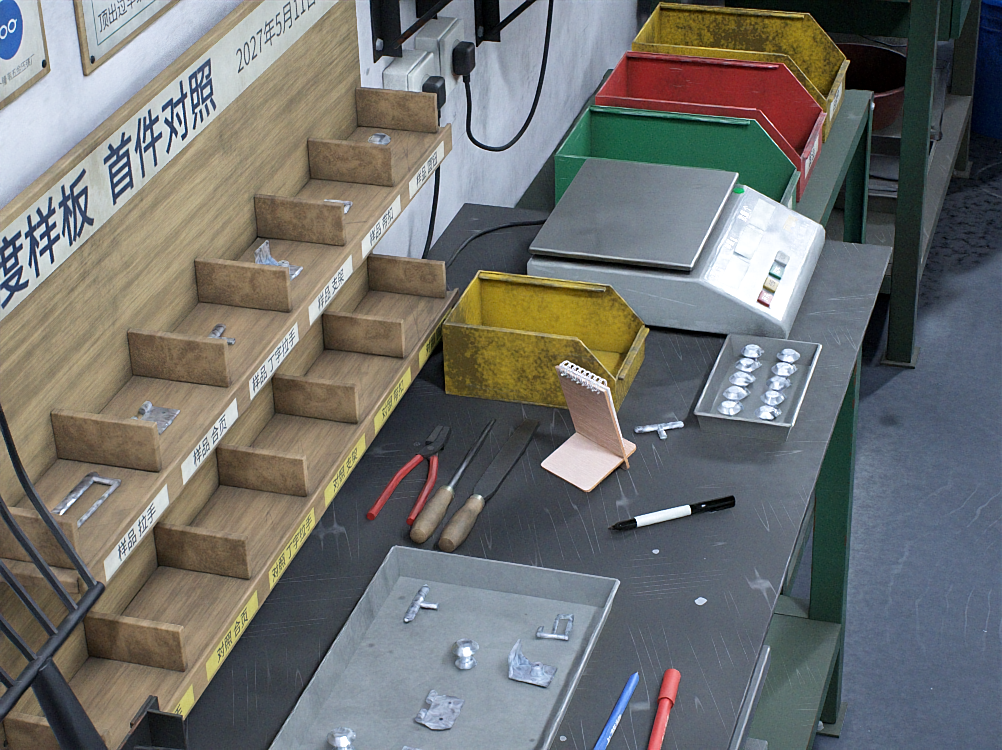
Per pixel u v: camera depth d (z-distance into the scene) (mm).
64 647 2053
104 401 2071
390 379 2562
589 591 2263
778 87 3476
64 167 1937
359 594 2301
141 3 2100
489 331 2603
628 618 2248
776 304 2750
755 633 2219
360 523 2420
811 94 3506
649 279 2743
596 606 2266
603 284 2695
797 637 3196
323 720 2116
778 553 2343
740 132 3277
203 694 2159
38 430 1949
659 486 2468
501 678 2165
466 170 3211
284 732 2053
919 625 3542
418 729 2099
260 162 2371
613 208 2871
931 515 3824
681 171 2968
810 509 3637
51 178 1916
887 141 4680
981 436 4050
